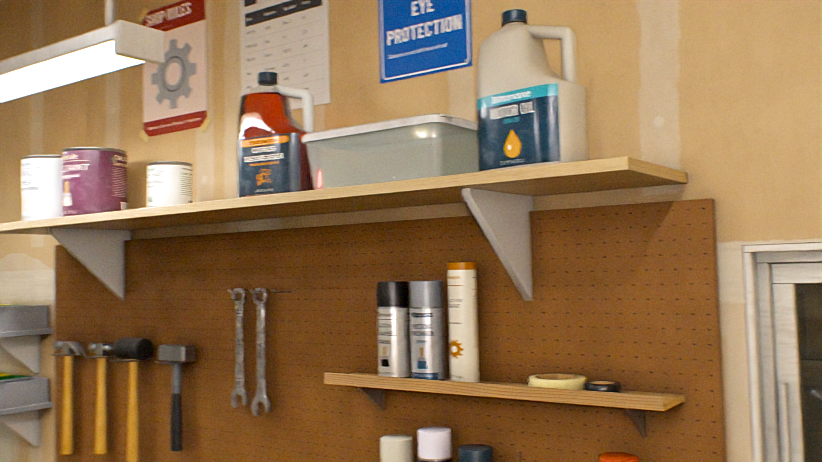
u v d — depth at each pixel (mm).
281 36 1988
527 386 1427
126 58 1590
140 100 2316
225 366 2040
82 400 2401
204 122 2147
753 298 1333
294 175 1706
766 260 1358
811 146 1287
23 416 2533
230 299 2037
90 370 2382
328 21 1900
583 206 1511
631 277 1430
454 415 1637
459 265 1550
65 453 2371
